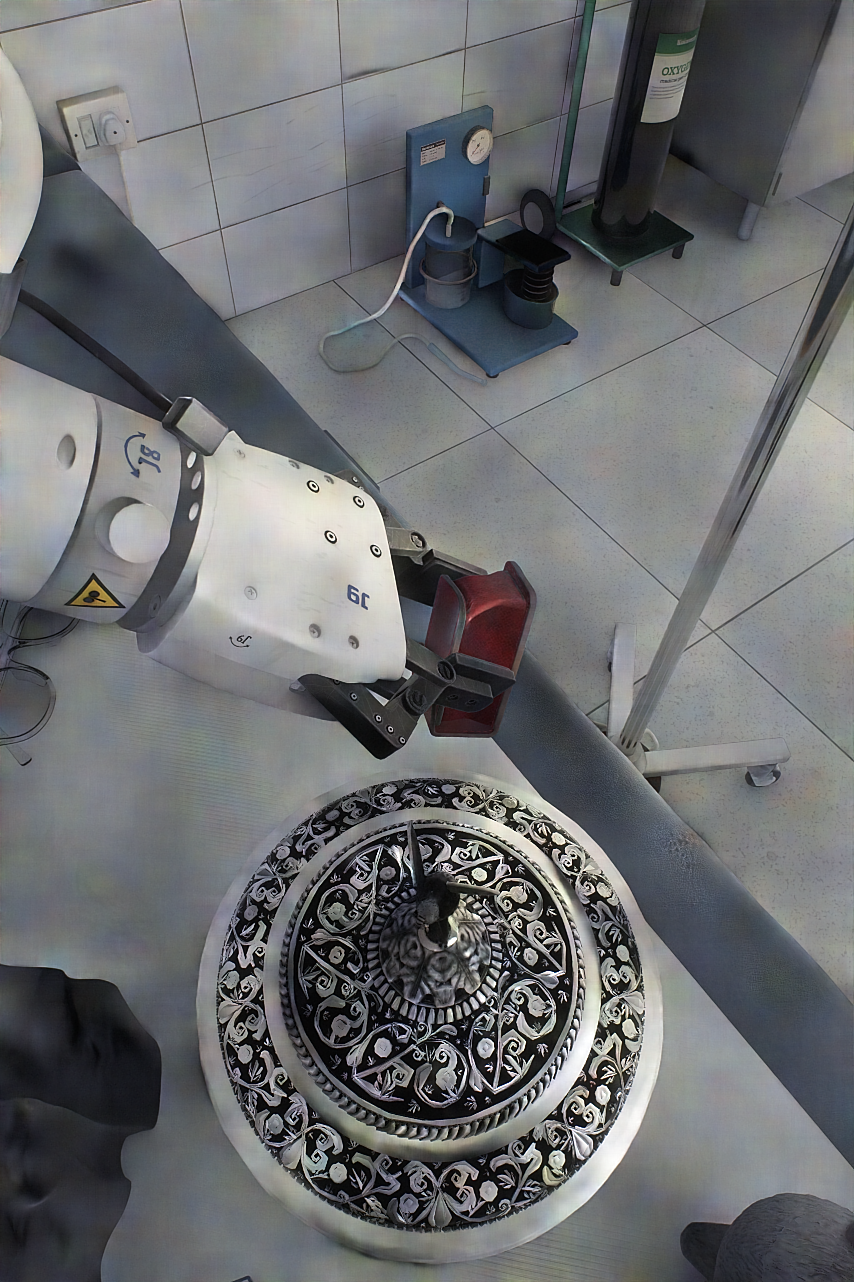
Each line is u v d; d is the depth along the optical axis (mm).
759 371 1835
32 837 482
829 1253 314
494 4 1752
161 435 291
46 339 737
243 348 747
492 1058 294
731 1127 408
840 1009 447
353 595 338
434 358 1834
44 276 790
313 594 322
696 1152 402
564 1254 378
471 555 1523
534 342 1825
